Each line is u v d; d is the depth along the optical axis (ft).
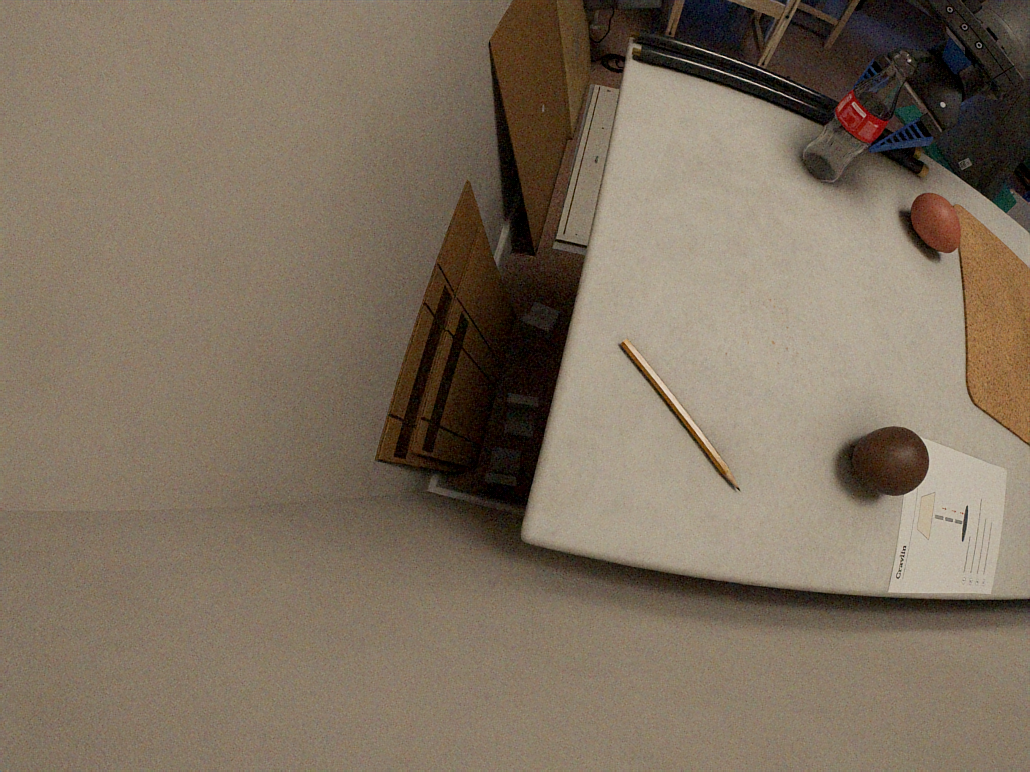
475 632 0.593
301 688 0.309
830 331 1.069
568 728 0.362
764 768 0.288
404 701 0.348
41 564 0.253
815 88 4.259
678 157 1.187
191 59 0.404
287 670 0.329
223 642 0.325
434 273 1.910
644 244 1.123
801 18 4.700
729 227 1.135
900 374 1.040
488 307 2.778
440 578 0.848
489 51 1.679
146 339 0.522
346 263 1.133
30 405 0.323
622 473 1.006
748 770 0.287
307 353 1.054
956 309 1.085
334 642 0.426
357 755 0.244
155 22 0.311
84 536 0.363
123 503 0.511
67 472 0.394
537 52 2.307
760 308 1.084
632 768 0.296
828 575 0.935
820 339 1.065
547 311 3.511
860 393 1.031
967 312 1.069
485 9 1.426
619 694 0.461
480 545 1.364
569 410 1.037
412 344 1.845
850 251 1.124
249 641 0.350
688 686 0.505
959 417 1.006
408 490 2.402
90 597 0.264
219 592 0.426
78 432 0.411
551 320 3.496
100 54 0.262
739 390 1.040
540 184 3.256
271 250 0.792
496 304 2.938
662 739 0.353
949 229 0.978
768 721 0.393
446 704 0.365
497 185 2.704
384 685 0.368
